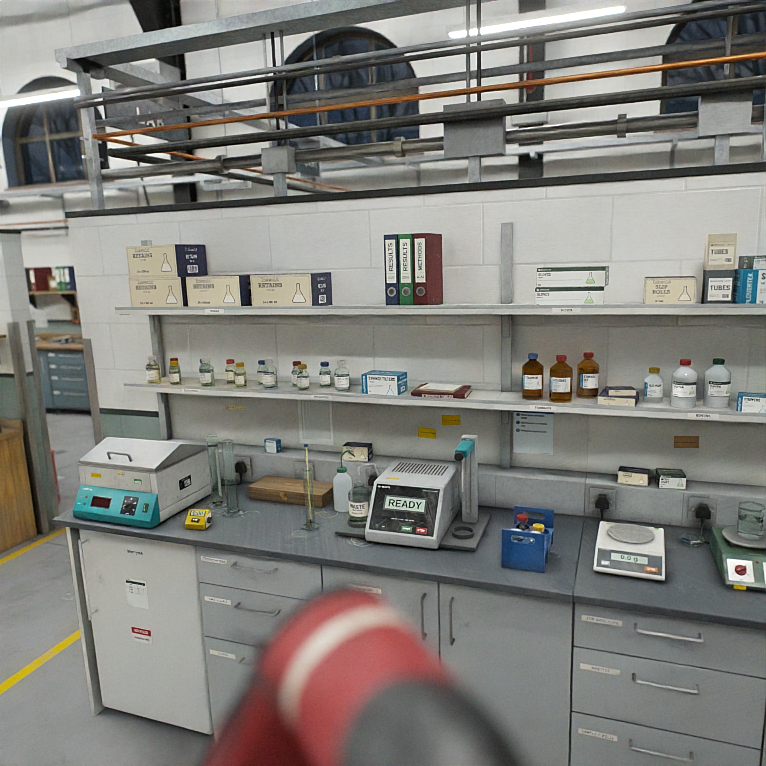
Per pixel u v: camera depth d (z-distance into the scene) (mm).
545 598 1857
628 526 2041
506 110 2251
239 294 2499
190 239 2803
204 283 2555
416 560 2015
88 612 2517
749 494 2121
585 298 2098
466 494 2209
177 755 2440
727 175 2063
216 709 2393
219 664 2344
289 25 2513
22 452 4354
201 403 2934
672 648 1758
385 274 2277
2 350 4292
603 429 2337
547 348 2365
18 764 2421
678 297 1995
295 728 418
